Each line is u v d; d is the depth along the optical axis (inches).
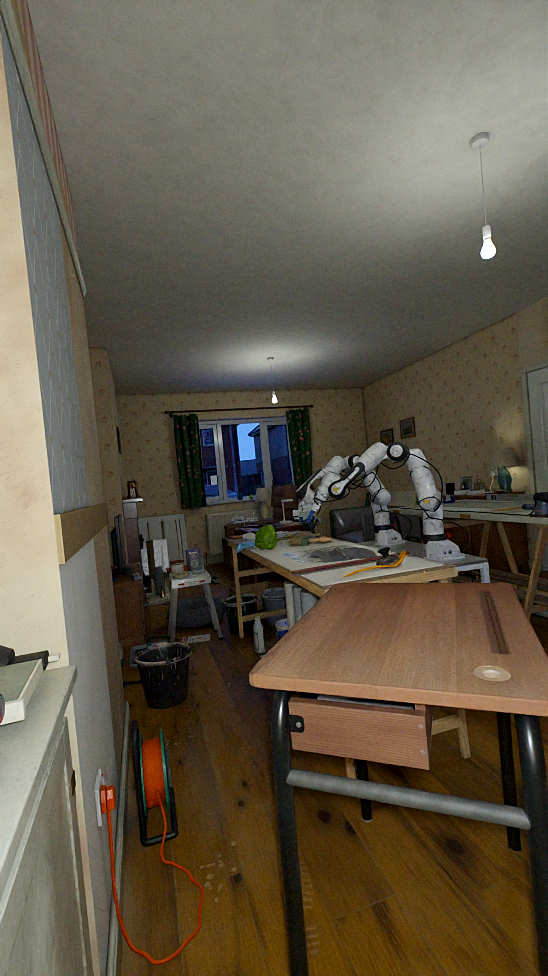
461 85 67.06
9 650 31.85
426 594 48.64
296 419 273.43
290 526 194.31
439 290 143.57
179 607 150.92
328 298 141.42
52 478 35.91
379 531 122.26
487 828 53.89
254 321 155.27
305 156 78.48
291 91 65.22
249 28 55.76
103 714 52.88
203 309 140.77
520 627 36.61
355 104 68.57
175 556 249.04
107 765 51.98
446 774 63.88
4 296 33.97
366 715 31.40
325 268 120.98
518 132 77.78
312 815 58.50
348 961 40.70
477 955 40.23
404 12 55.66
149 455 250.52
